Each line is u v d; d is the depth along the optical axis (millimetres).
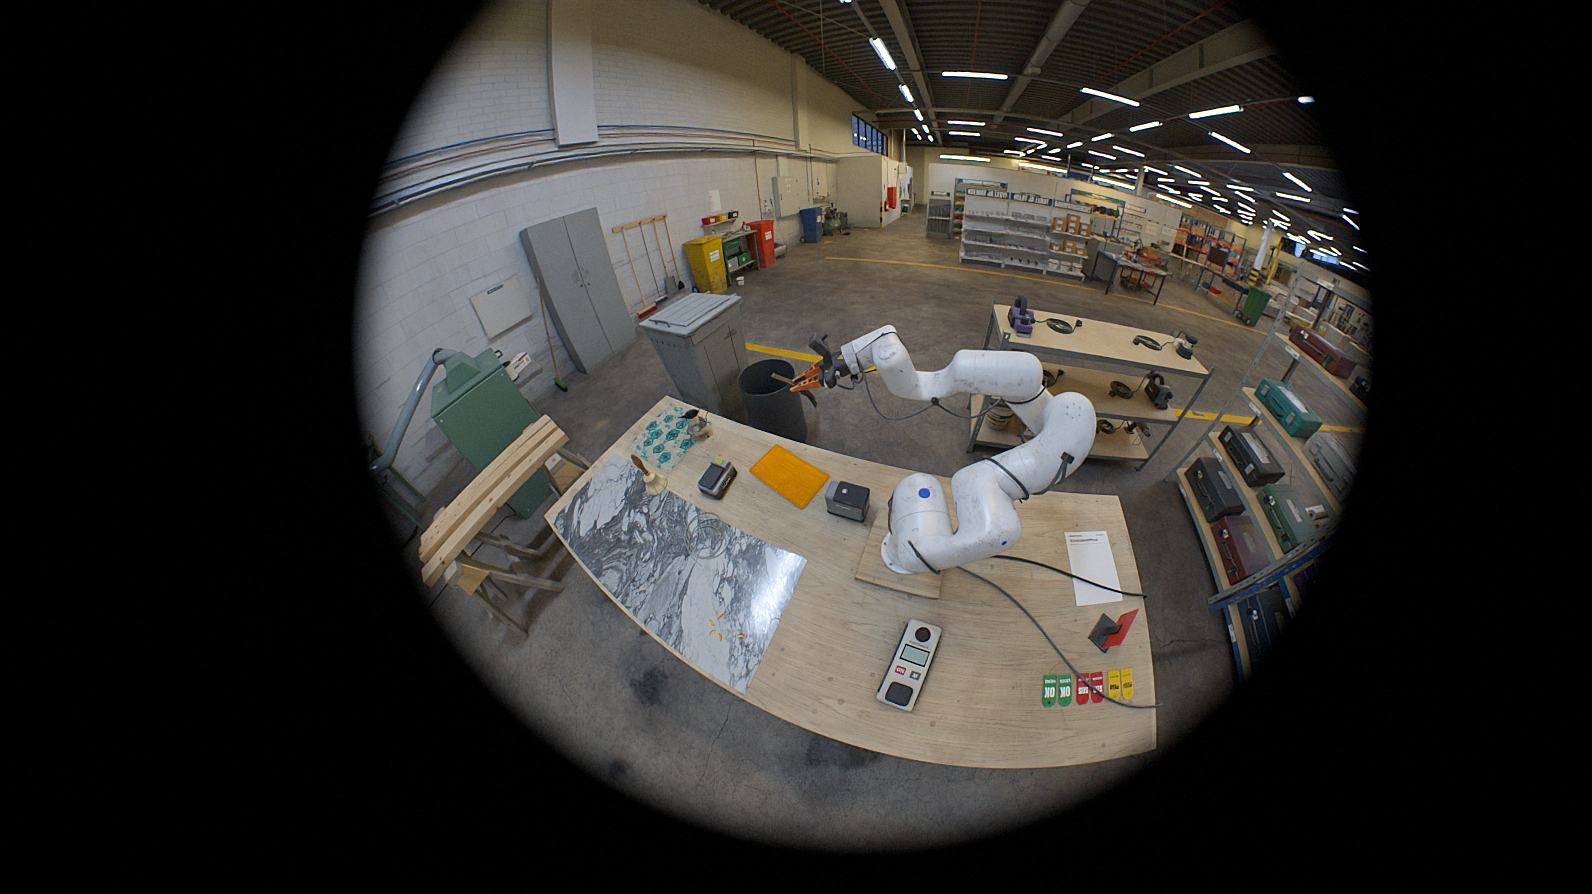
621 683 525
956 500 404
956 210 8003
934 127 12850
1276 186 4081
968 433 2028
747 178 5427
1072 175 12554
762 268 5952
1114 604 382
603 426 1978
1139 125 4379
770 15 3466
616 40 1829
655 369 2761
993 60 5353
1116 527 553
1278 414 572
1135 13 1754
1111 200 6083
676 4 2242
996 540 316
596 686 458
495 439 939
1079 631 359
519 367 1296
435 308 971
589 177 2397
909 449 1932
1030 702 258
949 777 341
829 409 2296
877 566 563
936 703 296
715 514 672
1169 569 850
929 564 343
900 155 19704
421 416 811
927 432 2061
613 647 662
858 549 615
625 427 2001
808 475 807
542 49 1086
